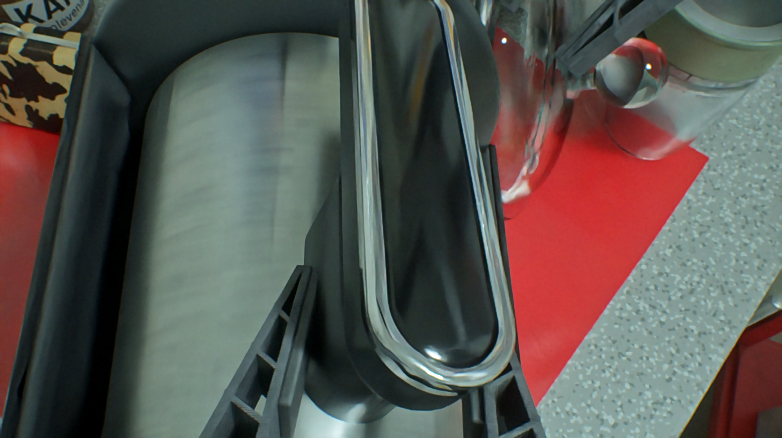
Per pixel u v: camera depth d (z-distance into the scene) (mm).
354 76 110
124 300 142
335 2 160
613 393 340
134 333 129
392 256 87
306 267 114
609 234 383
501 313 89
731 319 360
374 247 86
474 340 85
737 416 1073
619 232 384
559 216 388
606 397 339
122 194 198
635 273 372
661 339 354
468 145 109
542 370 344
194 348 117
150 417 114
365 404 103
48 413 124
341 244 103
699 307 363
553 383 342
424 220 94
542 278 369
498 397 96
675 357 349
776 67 448
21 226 379
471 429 89
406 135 104
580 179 401
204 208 135
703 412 1221
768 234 385
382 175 96
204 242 130
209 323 119
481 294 90
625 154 411
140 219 150
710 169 407
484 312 89
